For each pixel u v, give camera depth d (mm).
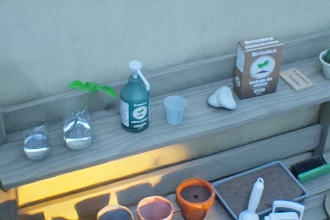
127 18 1852
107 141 1850
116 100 1946
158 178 2197
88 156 1805
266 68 1949
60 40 1808
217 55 2053
